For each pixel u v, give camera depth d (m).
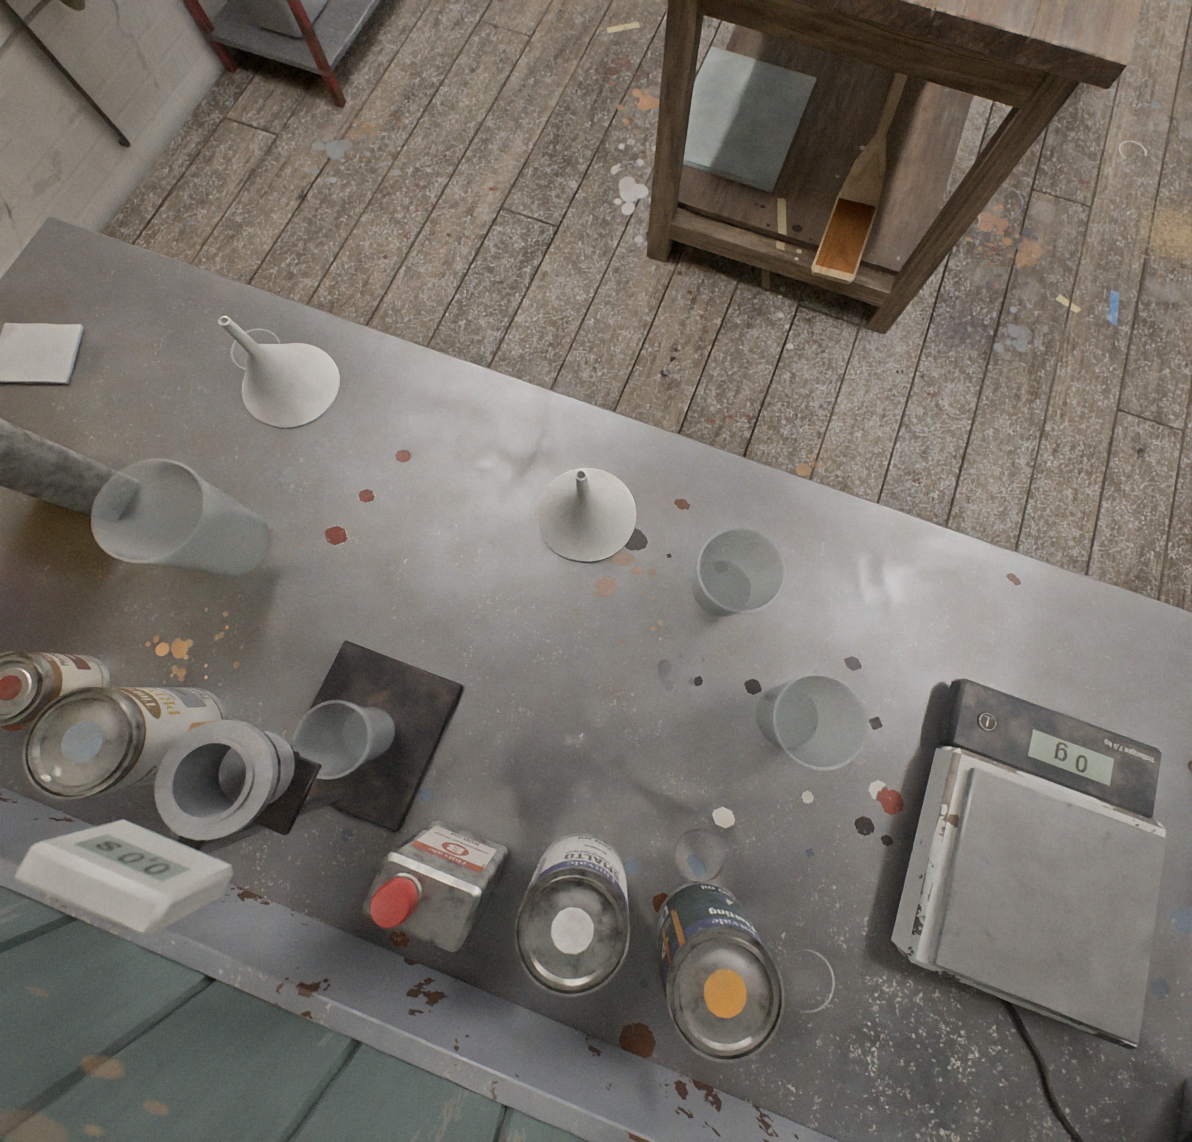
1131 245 1.870
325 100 1.944
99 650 0.612
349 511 0.656
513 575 0.642
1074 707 0.620
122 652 0.612
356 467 0.669
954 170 1.929
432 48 2.009
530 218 1.853
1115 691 0.625
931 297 1.805
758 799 0.590
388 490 0.663
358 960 0.517
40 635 0.615
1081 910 0.515
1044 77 1.042
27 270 0.723
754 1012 0.445
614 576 0.644
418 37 2.020
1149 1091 0.536
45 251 0.730
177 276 0.726
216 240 1.800
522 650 0.622
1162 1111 0.532
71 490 0.583
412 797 0.576
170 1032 0.393
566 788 0.589
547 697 0.611
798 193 1.669
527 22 2.049
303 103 1.939
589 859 0.495
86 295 0.716
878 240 1.635
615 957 0.448
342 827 0.576
